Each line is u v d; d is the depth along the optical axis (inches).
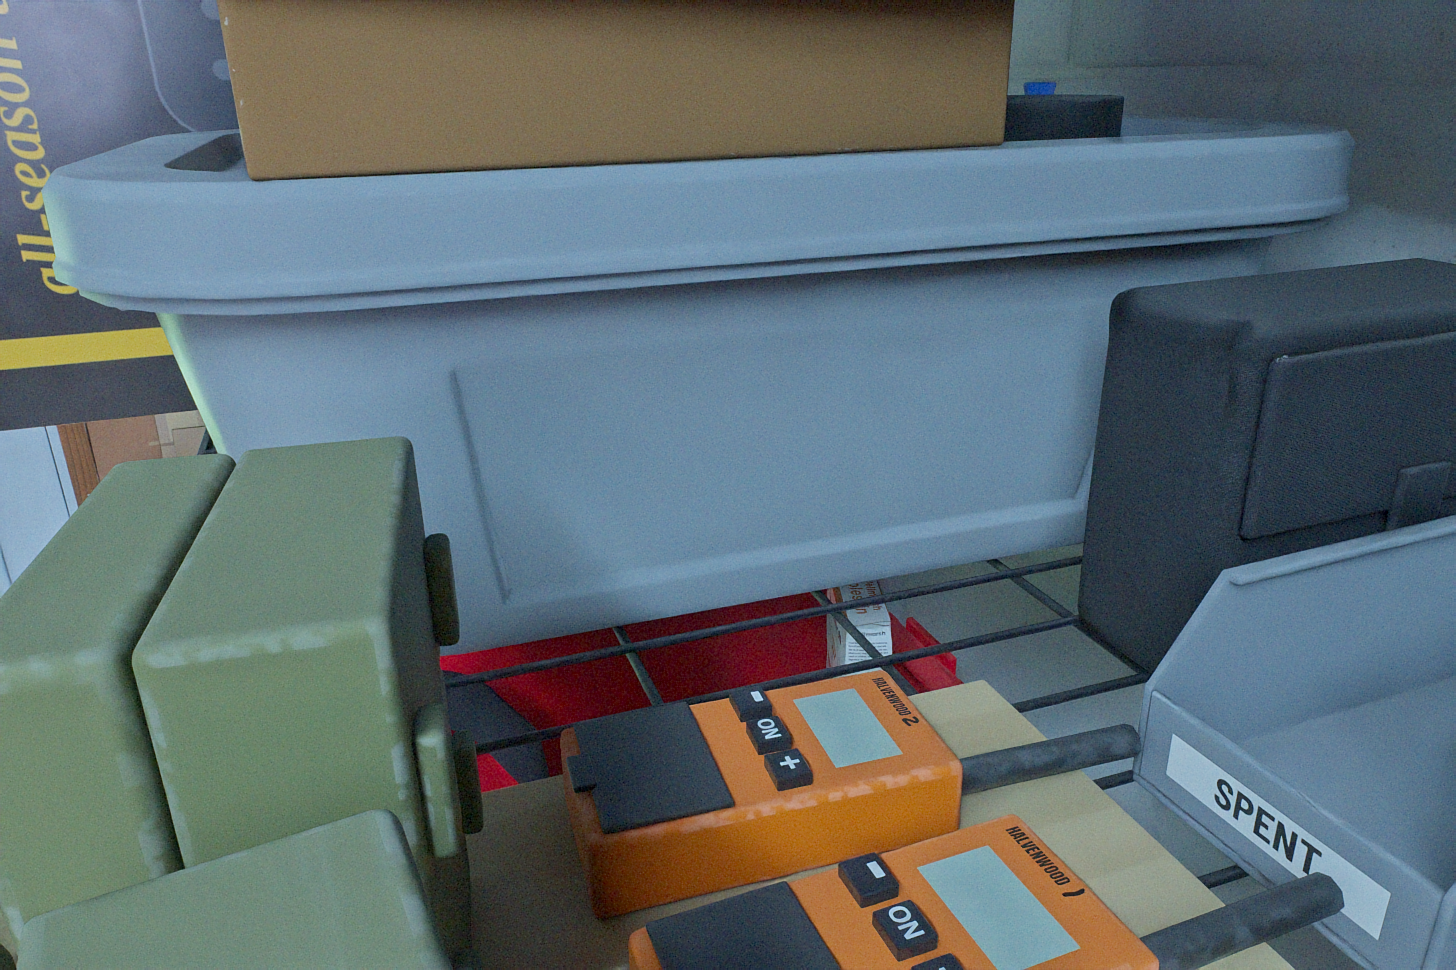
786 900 10.25
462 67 12.71
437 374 14.68
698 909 10.16
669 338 15.59
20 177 26.91
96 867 6.85
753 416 16.94
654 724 13.03
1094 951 9.72
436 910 7.93
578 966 11.02
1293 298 14.69
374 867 4.66
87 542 7.95
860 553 18.96
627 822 11.34
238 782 6.88
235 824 6.99
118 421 75.08
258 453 9.77
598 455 16.35
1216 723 14.24
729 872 11.85
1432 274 16.14
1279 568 13.42
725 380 16.44
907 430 18.12
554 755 24.72
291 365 14.12
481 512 16.03
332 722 6.90
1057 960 9.63
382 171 12.77
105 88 26.88
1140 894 11.86
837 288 16.11
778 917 10.05
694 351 16.01
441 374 14.70
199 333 14.22
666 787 11.88
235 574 7.41
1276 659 14.27
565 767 12.77
